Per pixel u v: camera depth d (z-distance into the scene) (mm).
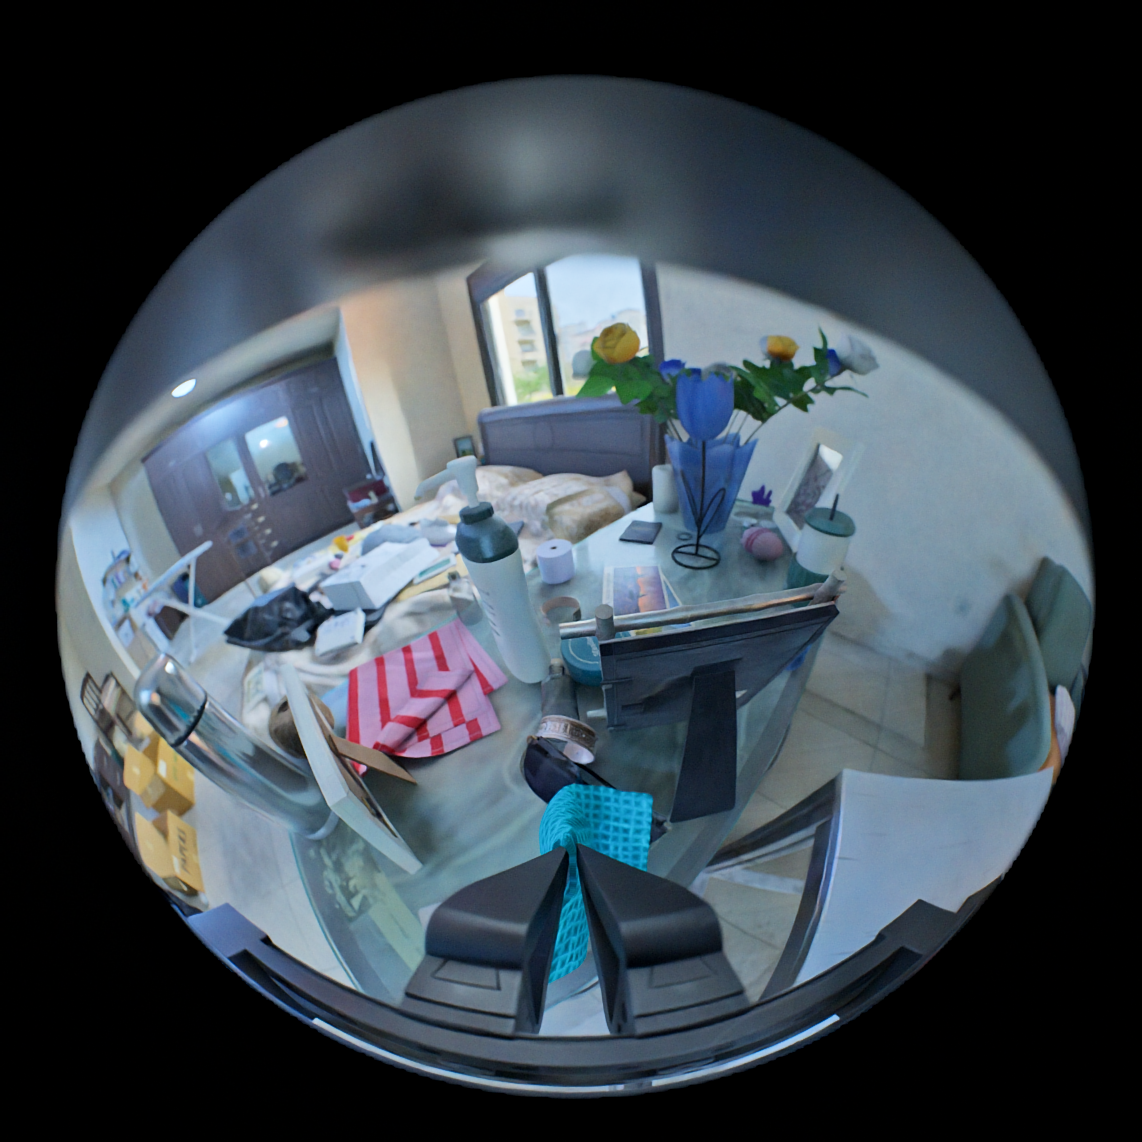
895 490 798
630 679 173
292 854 634
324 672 766
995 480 423
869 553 987
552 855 83
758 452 1167
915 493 736
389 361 2077
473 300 1813
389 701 359
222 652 1755
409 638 917
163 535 2121
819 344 740
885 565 947
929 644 869
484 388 2341
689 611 159
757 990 262
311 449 3271
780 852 263
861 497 921
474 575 282
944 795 116
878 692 930
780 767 831
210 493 2356
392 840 167
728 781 205
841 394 788
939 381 461
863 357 252
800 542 375
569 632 162
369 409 2153
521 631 319
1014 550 419
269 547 3244
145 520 1764
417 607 948
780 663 194
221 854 478
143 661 1336
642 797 201
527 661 341
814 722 926
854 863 119
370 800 187
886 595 987
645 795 202
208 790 734
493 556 257
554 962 74
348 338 1737
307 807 193
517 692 369
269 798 158
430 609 965
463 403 2709
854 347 256
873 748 762
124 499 1274
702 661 169
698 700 185
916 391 557
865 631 1118
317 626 972
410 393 2339
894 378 599
